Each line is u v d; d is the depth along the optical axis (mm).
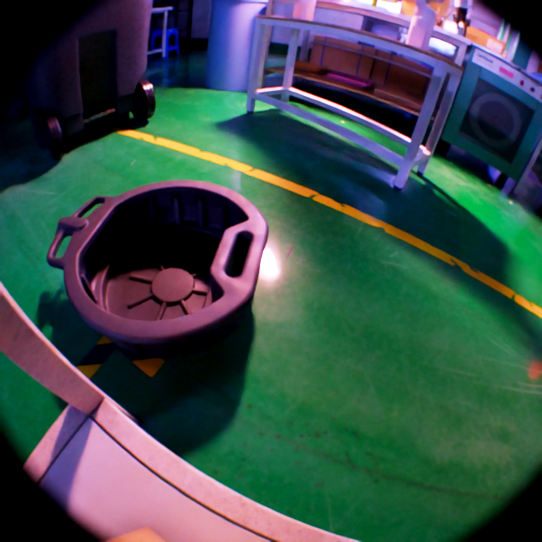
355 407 549
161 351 473
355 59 2035
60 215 801
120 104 1166
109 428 289
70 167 1007
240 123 1409
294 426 510
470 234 1036
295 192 1020
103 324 422
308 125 1501
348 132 1160
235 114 1500
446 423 528
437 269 861
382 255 865
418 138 952
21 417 377
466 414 542
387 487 430
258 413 520
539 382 601
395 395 573
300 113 1277
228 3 1336
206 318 465
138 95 1210
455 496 403
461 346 675
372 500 411
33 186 898
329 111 1753
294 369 594
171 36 4735
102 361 526
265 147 1237
